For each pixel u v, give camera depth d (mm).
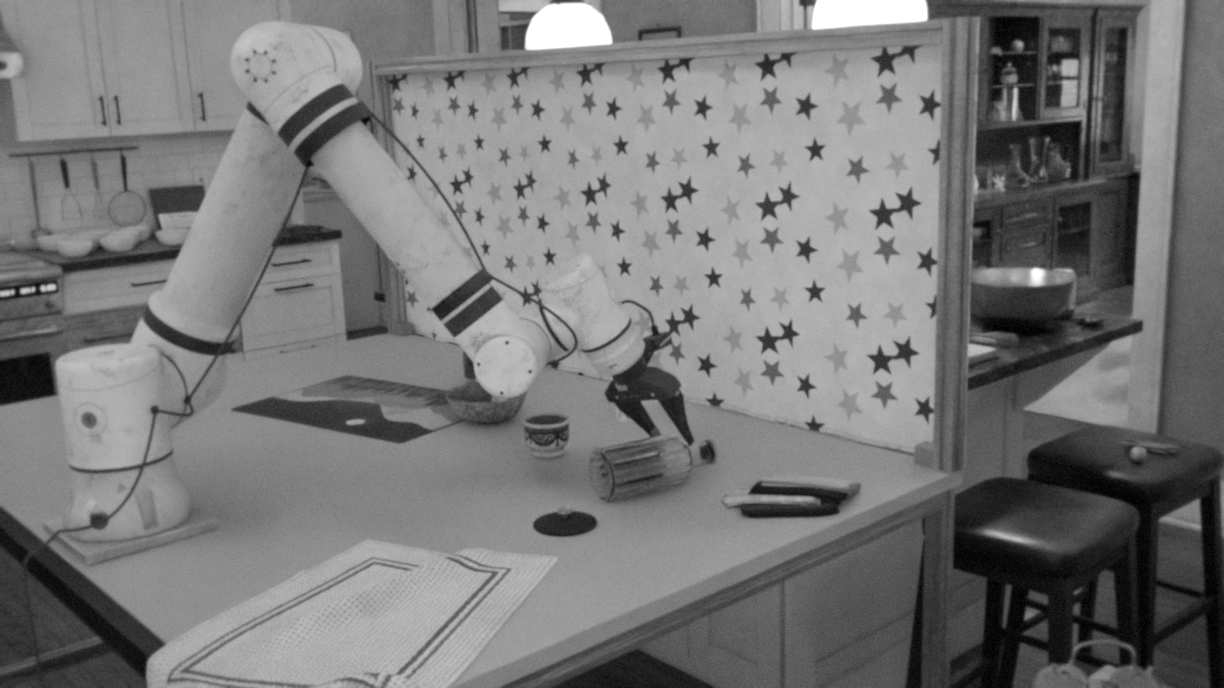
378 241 1821
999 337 2800
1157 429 4076
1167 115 3873
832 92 2217
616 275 2751
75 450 1873
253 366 3132
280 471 2251
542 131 2868
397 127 3358
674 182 2557
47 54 5008
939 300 2059
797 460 2204
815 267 2316
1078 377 6035
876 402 2258
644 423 2099
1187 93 3829
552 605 1629
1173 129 3858
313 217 7624
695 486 2084
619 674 3194
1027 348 2769
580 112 2756
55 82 5043
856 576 2893
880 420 2259
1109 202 8207
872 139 2166
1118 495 2674
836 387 2335
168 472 1938
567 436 2277
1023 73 7458
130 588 1738
